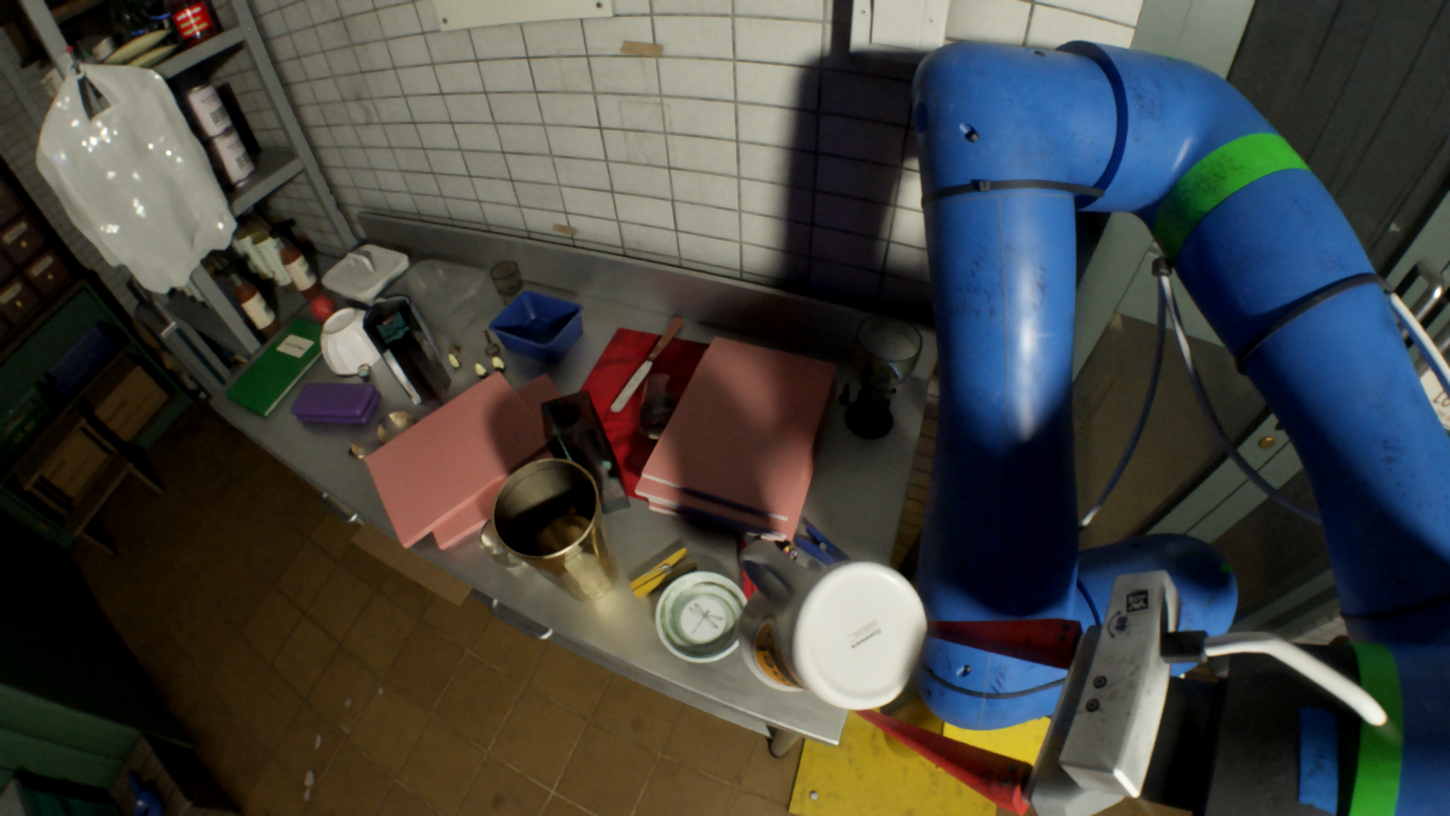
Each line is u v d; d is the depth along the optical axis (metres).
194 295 1.054
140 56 0.558
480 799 1.026
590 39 0.570
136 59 0.553
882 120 0.527
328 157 0.921
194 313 1.089
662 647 0.509
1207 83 0.266
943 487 0.350
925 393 0.719
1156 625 0.164
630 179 0.711
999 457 0.314
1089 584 0.356
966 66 0.278
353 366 0.773
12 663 0.582
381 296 0.855
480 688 1.212
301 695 1.149
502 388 0.711
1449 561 0.131
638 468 0.653
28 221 1.070
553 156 0.727
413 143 0.806
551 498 0.511
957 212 0.303
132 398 1.636
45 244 1.159
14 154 1.042
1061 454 0.311
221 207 0.725
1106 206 0.321
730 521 0.561
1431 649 0.098
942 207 0.313
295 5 0.647
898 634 0.283
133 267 0.599
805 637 0.269
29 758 0.538
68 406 1.334
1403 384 0.170
